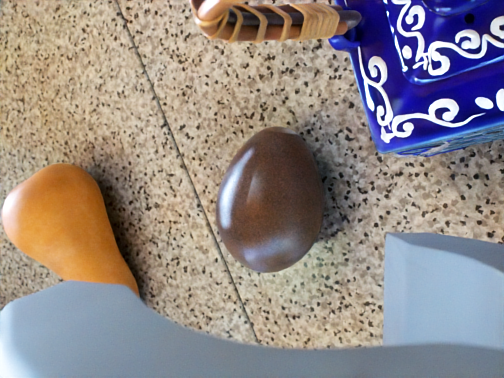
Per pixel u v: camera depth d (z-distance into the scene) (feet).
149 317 0.298
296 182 0.931
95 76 1.318
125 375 0.240
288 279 1.137
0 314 0.387
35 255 1.248
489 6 0.564
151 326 0.285
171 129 1.228
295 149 0.951
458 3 0.529
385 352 0.249
